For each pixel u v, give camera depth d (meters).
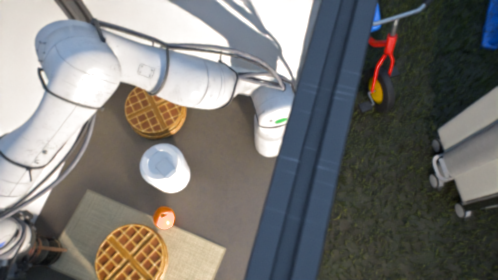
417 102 2.075
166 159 0.912
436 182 1.859
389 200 1.896
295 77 0.948
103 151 1.084
